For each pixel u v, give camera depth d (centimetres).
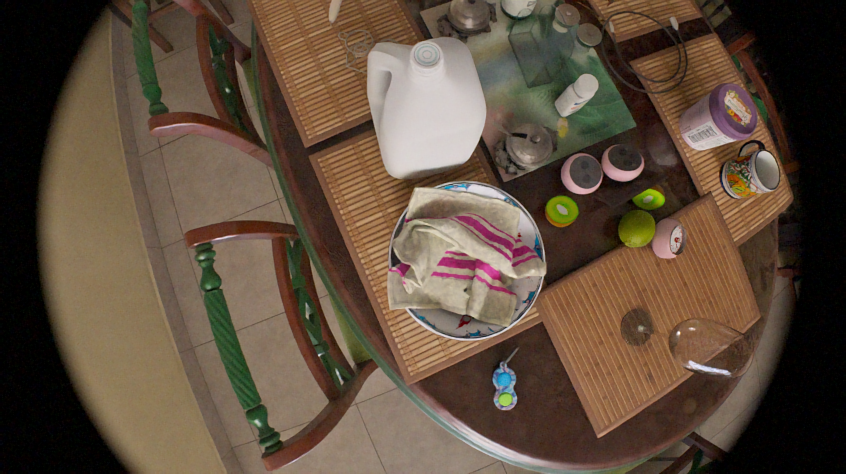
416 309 50.9
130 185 125.5
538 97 63.2
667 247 55.6
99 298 92.5
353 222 59.7
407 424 127.2
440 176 61.2
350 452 125.1
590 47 59.2
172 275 131.4
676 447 127.9
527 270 51.4
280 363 128.6
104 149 116.2
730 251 60.8
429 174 58.4
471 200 55.6
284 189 62.8
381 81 45.9
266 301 131.4
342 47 63.8
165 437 94.8
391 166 50.1
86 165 103.9
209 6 147.1
